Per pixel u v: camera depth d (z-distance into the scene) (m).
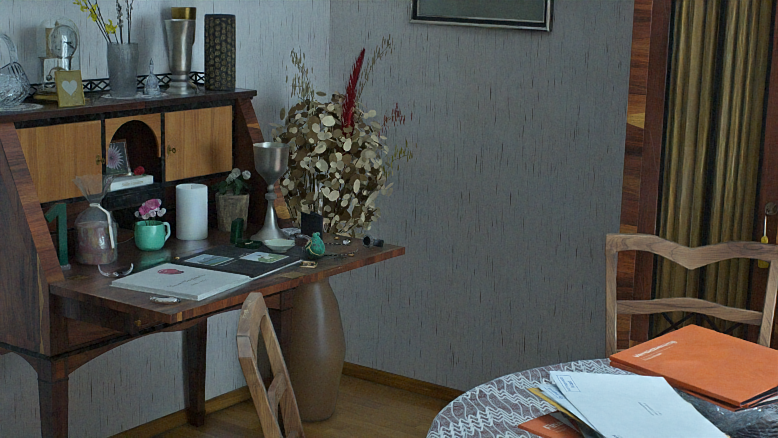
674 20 3.731
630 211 3.902
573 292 4.597
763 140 3.629
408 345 5.068
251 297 2.519
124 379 4.402
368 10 4.932
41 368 3.525
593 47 4.404
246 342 2.222
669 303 3.173
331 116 4.758
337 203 4.831
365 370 5.196
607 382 2.300
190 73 4.418
